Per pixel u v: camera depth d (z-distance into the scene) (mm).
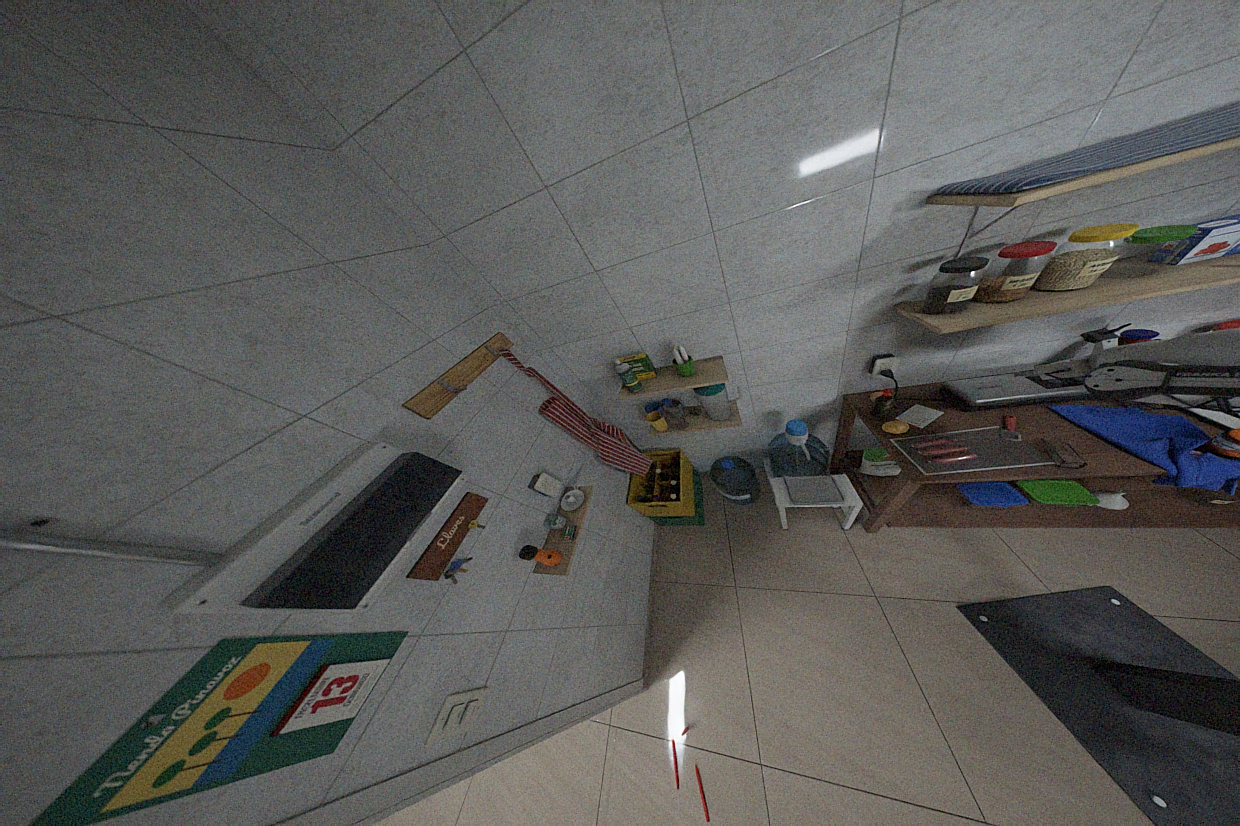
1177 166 542
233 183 470
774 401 1242
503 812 1043
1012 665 944
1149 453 680
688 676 1179
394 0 455
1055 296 644
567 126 562
